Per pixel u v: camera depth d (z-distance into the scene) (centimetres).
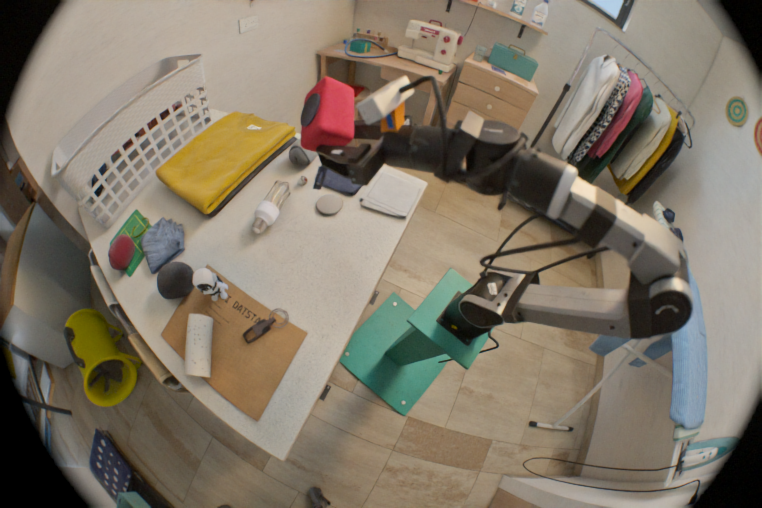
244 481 59.4
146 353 29.2
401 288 129.3
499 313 31.5
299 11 95.8
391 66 124.1
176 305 33.8
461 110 135.2
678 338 36.0
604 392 92.9
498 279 37.7
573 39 92.9
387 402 95.0
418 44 145.4
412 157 27.1
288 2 84.6
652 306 12.7
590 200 17.3
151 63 44.2
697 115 55.0
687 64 42.3
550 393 103.2
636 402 64.3
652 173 88.9
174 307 33.4
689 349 30.1
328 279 42.8
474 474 77.0
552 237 169.4
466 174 24.3
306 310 39.0
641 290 14.2
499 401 100.3
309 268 43.3
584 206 17.6
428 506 66.0
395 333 114.0
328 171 56.5
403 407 94.5
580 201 17.8
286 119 145.5
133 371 63.3
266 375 31.4
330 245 46.6
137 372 70.5
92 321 53.3
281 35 97.8
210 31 59.7
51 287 37.1
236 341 33.2
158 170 43.4
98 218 32.2
